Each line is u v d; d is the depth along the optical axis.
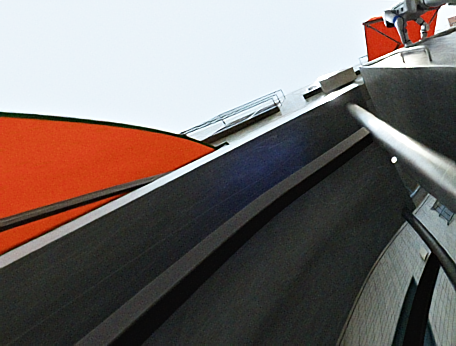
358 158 0.374
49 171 0.987
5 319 0.158
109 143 1.023
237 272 0.213
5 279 0.156
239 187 0.212
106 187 1.109
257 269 0.225
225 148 0.221
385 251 2.559
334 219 0.310
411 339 0.256
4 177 0.946
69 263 0.163
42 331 0.164
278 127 0.264
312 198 0.286
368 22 2.278
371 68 0.535
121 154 1.067
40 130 0.915
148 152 1.123
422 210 3.216
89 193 1.002
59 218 1.089
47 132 0.925
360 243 0.345
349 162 0.357
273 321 0.241
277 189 0.142
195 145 1.260
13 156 0.926
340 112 0.355
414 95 0.382
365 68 0.583
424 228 0.388
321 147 0.316
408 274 2.211
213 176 0.197
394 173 0.449
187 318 0.196
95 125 0.970
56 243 0.160
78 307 0.168
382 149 0.427
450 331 1.804
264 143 0.243
